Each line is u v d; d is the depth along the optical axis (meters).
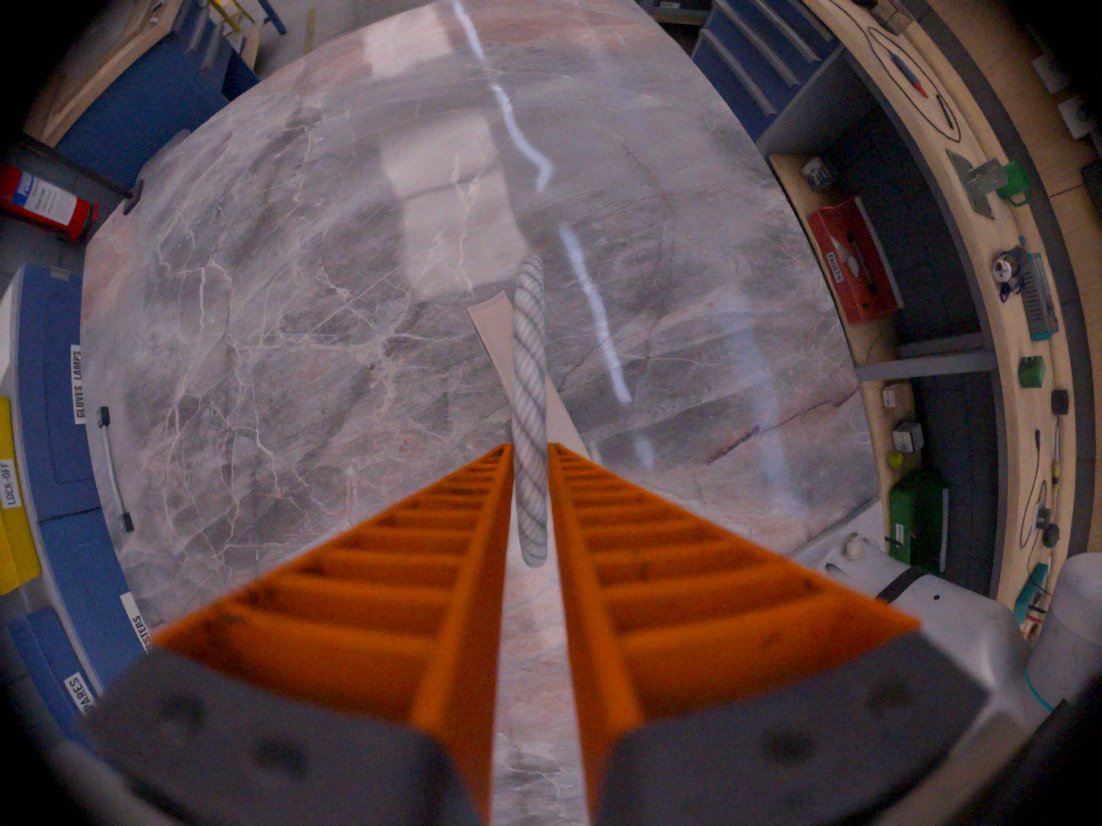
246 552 0.381
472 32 0.377
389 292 0.385
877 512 0.406
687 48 1.181
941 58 0.322
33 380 0.249
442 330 0.390
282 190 0.371
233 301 0.372
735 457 0.409
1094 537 0.278
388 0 1.083
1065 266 0.294
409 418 0.390
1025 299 0.379
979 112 0.325
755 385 0.409
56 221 0.329
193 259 0.364
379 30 0.366
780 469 0.413
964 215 0.382
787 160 1.011
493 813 0.407
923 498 1.058
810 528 0.418
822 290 0.412
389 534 0.054
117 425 0.358
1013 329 0.386
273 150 0.366
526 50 0.383
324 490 0.386
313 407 0.383
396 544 0.054
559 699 0.406
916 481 0.991
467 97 0.382
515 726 0.404
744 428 0.409
